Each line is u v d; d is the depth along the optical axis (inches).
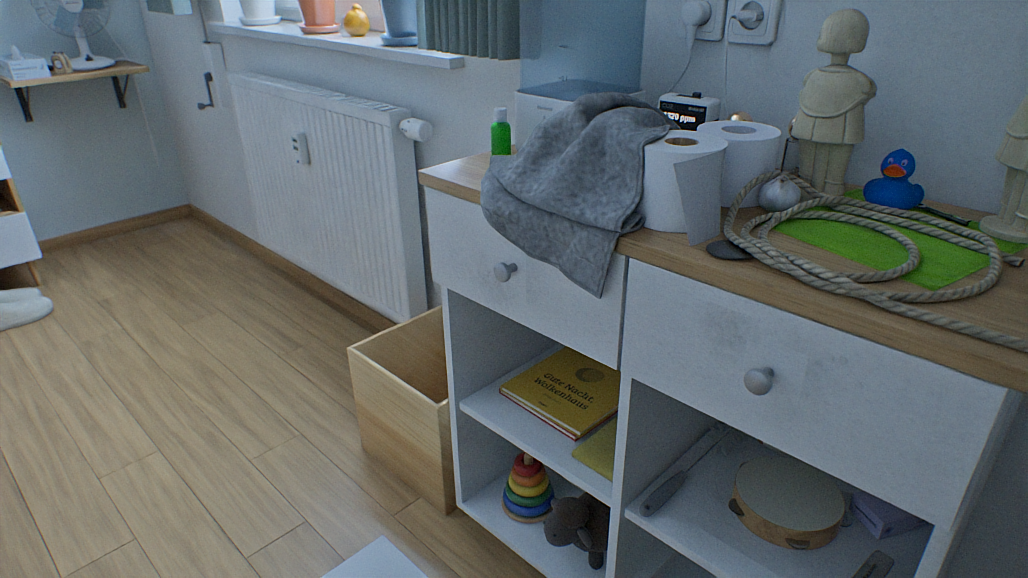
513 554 53.26
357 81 70.16
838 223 32.34
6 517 57.28
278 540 54.76
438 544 54.23
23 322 86.76
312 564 52.58
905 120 35.07
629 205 31.32
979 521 39.52
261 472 61.94
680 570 48.10
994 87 31.90
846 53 31.72
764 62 39.26
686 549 37.31
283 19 91.74
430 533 55.27
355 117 66.28
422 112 64.10
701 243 30.46
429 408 52.24
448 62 56.36
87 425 68.37
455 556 53.14
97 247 109.87
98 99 106.71
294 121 75.45
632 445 38.01
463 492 53.81
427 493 57.85
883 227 30.93
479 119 58.66
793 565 36.12
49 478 61.50
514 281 38.15
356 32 70.19
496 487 55.71
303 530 55.68
